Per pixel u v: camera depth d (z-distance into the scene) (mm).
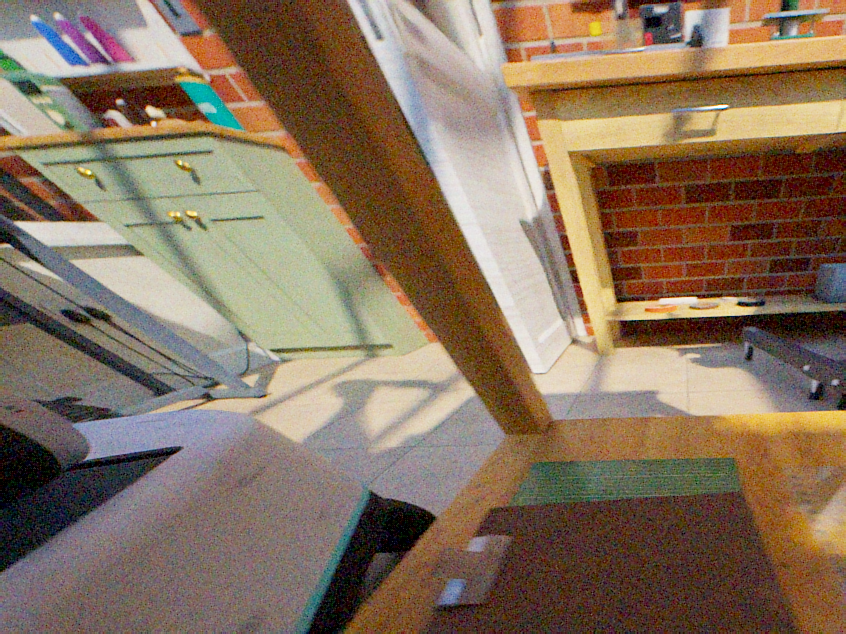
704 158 1244
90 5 972
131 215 1211
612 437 488
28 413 218
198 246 1299
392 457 910
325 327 1588
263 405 1264
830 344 1549
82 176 1103
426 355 1720
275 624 260
